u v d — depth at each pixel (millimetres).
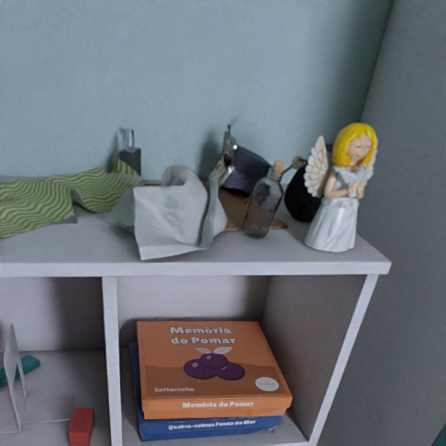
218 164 805
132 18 700
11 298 946
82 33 702
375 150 599
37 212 662
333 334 752
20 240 587
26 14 677
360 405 898
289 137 848
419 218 703
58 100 752
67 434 840
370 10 742
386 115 765
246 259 590
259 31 736
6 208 652
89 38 707
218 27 724
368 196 830
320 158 583
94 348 1060
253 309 1062
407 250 734
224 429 853
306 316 846
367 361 865
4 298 943
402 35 715
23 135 776
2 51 700
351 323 698
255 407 815
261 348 925
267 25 733
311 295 821
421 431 728
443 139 645
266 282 1021
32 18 681
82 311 992
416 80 691
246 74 772
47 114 762
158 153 829
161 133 808
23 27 686
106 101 764
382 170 785
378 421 842
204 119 805
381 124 780
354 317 692
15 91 735
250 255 601
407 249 734
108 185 784
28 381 951
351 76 799
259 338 954
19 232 604
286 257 604
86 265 550
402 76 721
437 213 665
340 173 581
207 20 716
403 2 708
